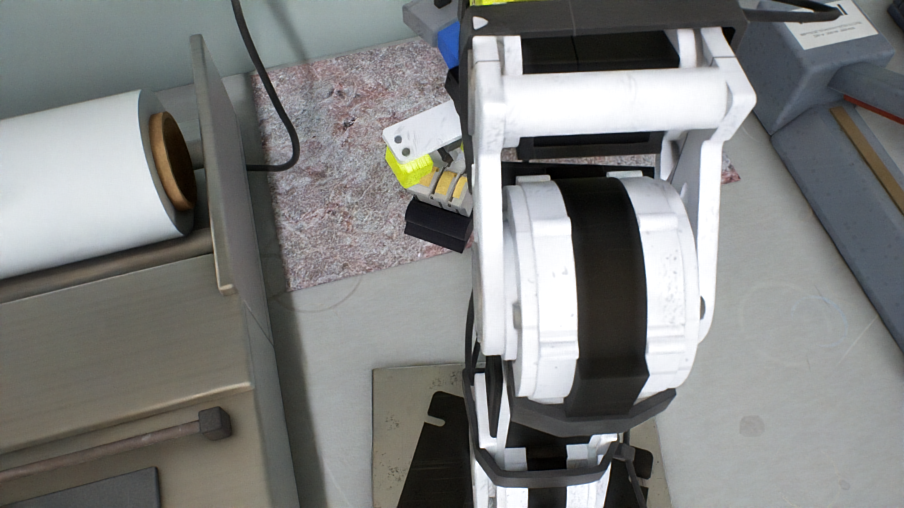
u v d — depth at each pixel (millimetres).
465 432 540
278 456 487
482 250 222
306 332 606
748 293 618
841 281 623
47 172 491
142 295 492
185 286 495
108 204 503
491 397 328
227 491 437
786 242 644
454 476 524
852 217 621
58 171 492
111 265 565
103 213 506
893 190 609
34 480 441
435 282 628
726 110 195
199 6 677
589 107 194
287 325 609
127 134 500
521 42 219
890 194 607
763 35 665
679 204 224
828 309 609
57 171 492
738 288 621
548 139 233
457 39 472
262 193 680
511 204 227
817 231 650
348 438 559
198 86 573
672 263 212
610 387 218
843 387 573
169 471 444
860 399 568
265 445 454
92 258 567
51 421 447
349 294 623
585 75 197
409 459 539
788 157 673
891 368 581
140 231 527
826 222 641
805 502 528
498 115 190
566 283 211
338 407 572
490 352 239
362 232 653
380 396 565
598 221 218
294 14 717
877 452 546
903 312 580
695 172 222
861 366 582
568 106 194
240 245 544
